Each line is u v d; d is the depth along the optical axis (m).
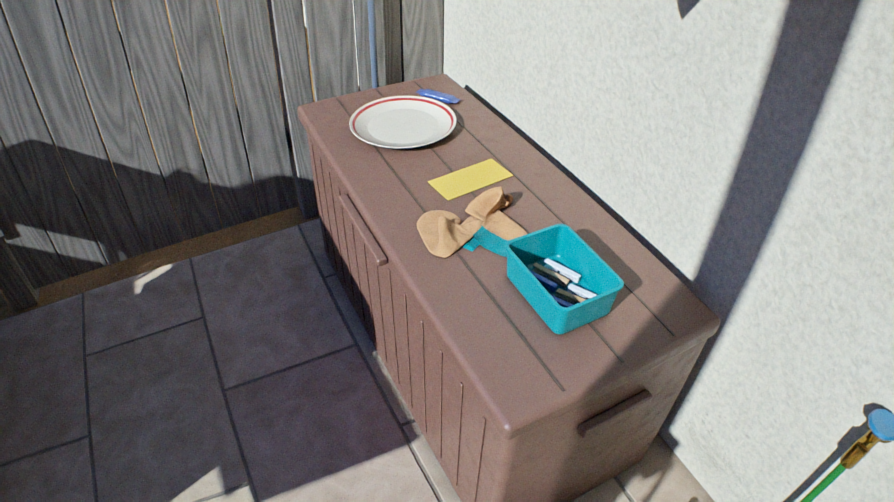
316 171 1.631
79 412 1.412
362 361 1.592
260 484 1.301
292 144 1.862
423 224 1.170
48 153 1.463
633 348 0.942
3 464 1.268
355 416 1.458
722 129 0.966
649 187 1.200
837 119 0.749
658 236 1.221
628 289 1.045
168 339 1.624
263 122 1.761
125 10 1.345
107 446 1.343
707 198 1.054
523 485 1.046
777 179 0.888
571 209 1.220
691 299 1.026
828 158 0.784
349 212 1.231
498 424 0.849
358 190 1.259
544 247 1.076
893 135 0.674
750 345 1.051
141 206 1.722
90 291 1.760
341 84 1.784
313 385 1.526
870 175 0.725
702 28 0.928
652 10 1.019
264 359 1.586
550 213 1.208
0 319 1.663
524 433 0.887
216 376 1.534
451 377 1.044
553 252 1.097
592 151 1.344
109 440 1.357
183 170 1.723
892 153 0.683
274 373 1.551
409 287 1.058
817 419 0.930
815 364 0.910
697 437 1.276
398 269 1.090
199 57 1.531
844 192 0.775
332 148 1.388
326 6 1.597
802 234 0.872
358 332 1.670
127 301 1.733
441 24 1.810
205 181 1.786
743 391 1.098
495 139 1.426
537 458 0.986
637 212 1.262
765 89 0.853
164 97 1.551
